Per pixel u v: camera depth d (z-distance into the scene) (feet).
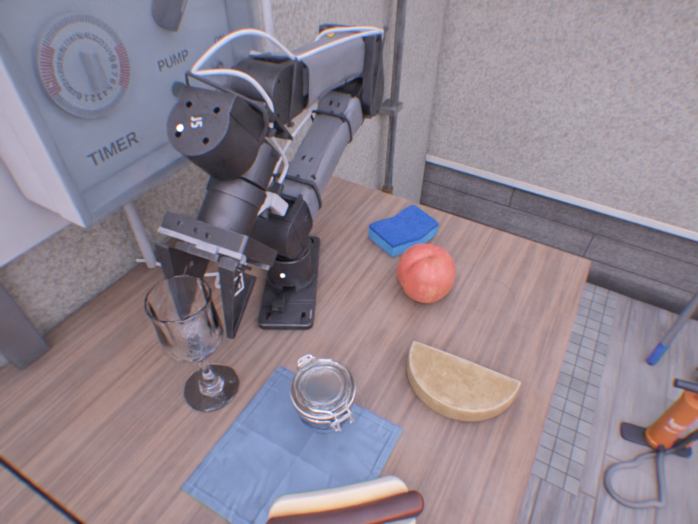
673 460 4.524
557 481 4.347
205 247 1.460
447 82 5.400
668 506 4.218
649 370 5.263
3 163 1.515
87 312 2.126
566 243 6.033
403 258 2.121
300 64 1.627
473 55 5.071
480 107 5.390
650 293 5.882
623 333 5.637
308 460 1.654
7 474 1.603
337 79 1.916
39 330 2.023
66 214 1.512
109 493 1.565
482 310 2.177
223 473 1.616
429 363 1.851
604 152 5.021
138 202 2.249
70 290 2.089
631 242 5.591
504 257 2.443
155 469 1.624
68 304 2.106
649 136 4.711
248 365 1.937
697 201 4.864
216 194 1.516
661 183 4.929
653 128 4.649
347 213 2.689
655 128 4.640
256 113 1.409
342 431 1.733
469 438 1.726
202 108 1.308
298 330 2.073
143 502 1.546
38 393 1.827
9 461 1.637
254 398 1.826
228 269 1.443
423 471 1.636
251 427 1.739
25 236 1.665
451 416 1.753
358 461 1.655
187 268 1.634
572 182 5.400
